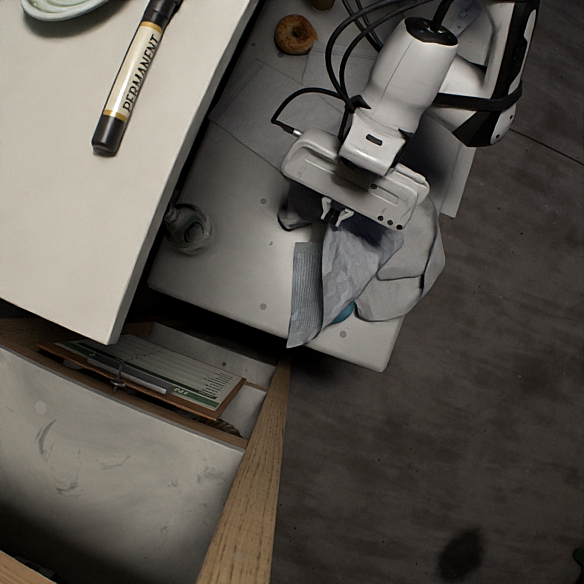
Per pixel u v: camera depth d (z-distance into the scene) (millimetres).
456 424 1743
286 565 1721
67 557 446
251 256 909
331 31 927
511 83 519
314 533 1726
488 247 1767
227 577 227
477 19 930
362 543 1725
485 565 1722
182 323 1513
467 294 1760
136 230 258
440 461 1738
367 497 1732
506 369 1751
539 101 1790
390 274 885
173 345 1192
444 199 931
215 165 915
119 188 258
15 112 260
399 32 506
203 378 672
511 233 1769
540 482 1735
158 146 259
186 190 913
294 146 643
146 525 448
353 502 1731
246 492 354
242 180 914
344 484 1733
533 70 1795
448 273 1763
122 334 773
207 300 906
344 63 480
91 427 451
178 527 448
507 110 556
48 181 258
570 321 1758
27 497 448
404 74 518
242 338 1643
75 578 445
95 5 240
